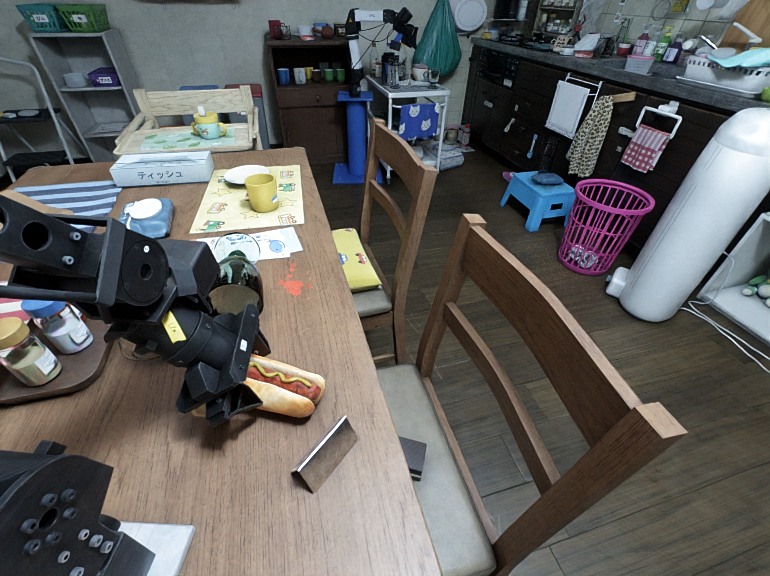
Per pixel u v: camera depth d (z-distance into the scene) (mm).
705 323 1573
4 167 2548
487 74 2893
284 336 553
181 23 2452
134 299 294
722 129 1196
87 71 2464
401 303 1005
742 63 1331
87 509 251
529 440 494
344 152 2922
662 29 2113
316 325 573
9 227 210
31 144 2642
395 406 750
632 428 336
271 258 711
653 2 2136
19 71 2380
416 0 2740
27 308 455
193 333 369
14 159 2295
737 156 1137
